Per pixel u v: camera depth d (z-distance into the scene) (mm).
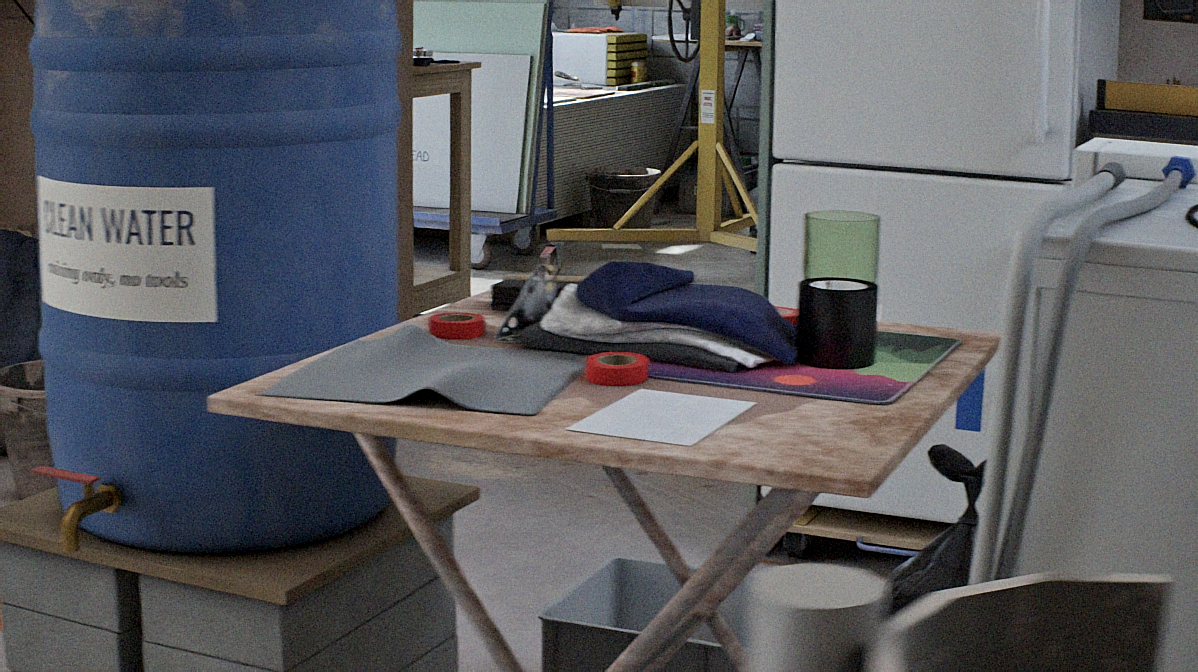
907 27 3049
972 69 3014
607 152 7673
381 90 2160
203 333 2056
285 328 2089
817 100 3143
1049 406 1432
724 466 1562
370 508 2253
